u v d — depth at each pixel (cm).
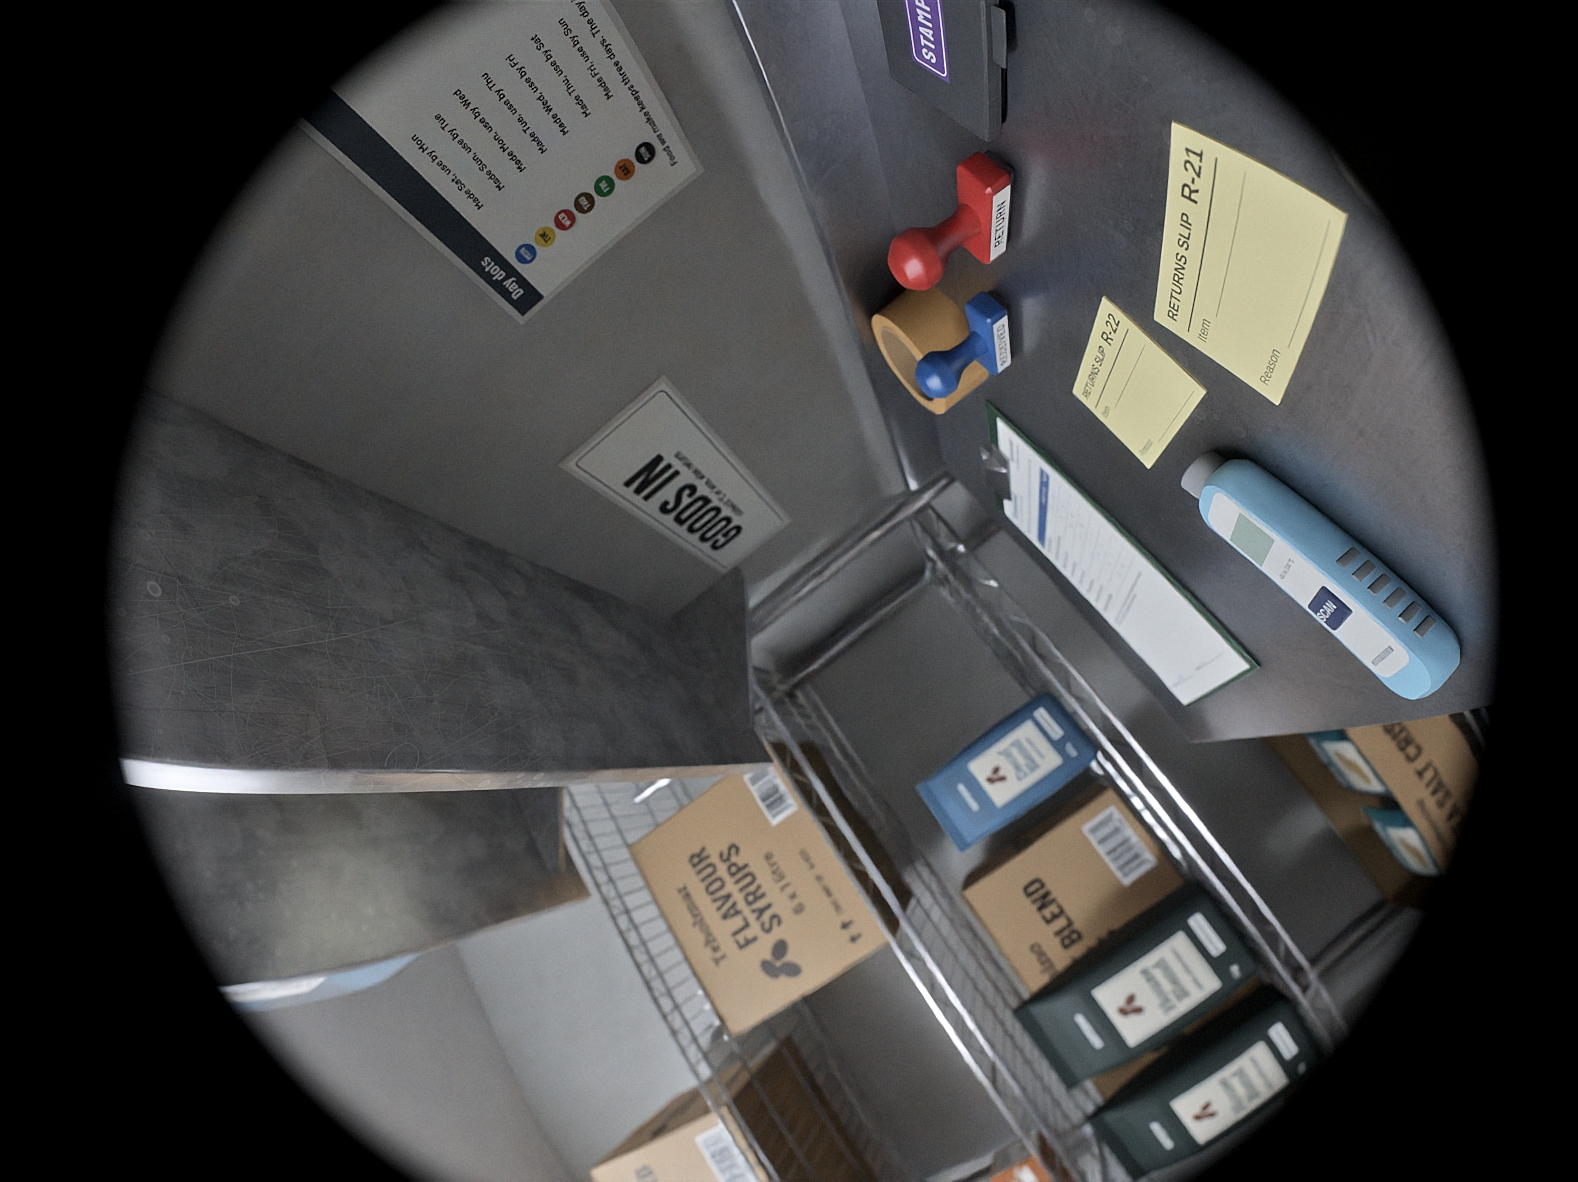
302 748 24.8
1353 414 21.1
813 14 29.9
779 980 85.1
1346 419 21.6
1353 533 25.2
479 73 26.2
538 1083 129.2
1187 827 104.7
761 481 70.5
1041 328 38.6
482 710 37.9
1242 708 49.5
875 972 114.9
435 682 35.6
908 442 75.8
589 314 41.9
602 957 132.2
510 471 48.9
